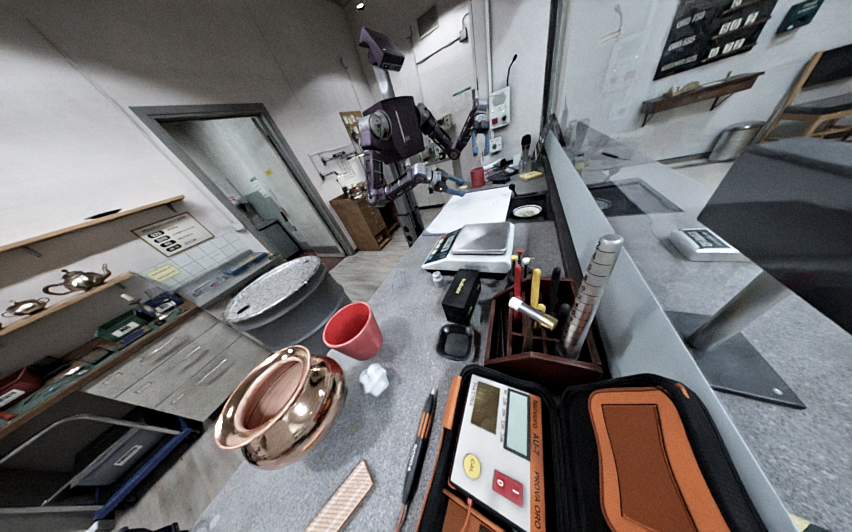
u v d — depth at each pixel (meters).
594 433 0.164
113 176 1.340
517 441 0.197
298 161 2.418
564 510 0.154
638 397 0.142
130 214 1.369
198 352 1.363
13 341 1.097
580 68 2.360
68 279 1.116
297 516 0.240
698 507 0.096
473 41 1.028
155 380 1.205
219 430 0.224
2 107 1.048
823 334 0.230
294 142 2.373
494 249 0.425
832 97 1.780
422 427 0.264
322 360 0.306
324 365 0.297
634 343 0.199
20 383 0.993
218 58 1.763
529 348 0.240
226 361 1.497
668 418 0.121
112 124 1.328
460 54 2.704
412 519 0.211
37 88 1.121
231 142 2.519
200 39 1.663
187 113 1.618
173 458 1.349
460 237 0.516
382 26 2.843
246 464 0.304
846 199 0.129
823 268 0.137
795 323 0.245
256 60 2.008
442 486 0.198
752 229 0.181
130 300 1.210
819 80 1.786
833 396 0.193
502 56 1.020
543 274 0.435
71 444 1.254
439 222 0.843
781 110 1.953
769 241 0.168
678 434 0.113
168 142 1.535
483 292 0.446
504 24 0.948
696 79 2.092
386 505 0.225
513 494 0.168
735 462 0.104
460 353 0.343
